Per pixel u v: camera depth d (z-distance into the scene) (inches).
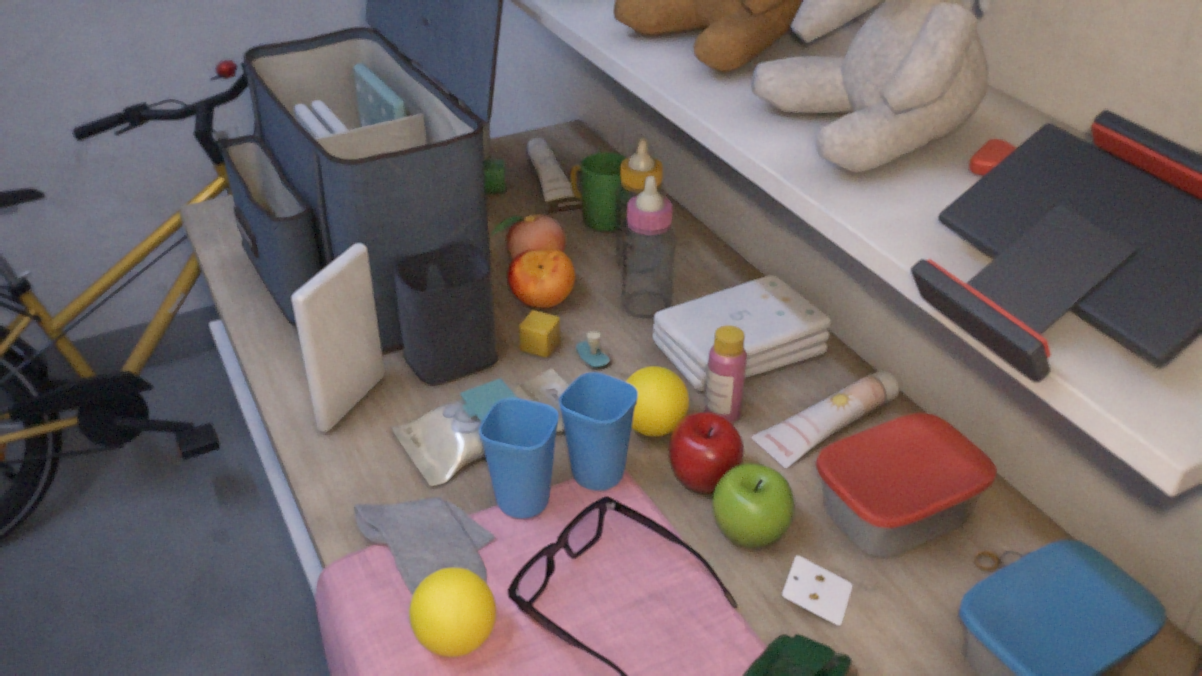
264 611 75.62
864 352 47.92
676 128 57.60
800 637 34.18
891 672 34.26
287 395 45.44
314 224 46.91
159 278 94.28
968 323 24.78
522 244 51.67
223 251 54.81
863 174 31.47
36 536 81.18
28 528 81.85
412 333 45.00
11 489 79.01
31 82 80.97
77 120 84.02
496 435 39.24
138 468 87.39
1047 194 26.37
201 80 86.96
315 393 42.16
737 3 37.74
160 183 89.85
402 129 50.42
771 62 34.05
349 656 35.18
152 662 71.99
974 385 41.99
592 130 66.57
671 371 42.82
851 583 37.25
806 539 38.93
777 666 33.19
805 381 46.39
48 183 85.50
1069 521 39.30
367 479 41.34
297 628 74.45
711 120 34.41
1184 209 24.39
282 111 46.43
